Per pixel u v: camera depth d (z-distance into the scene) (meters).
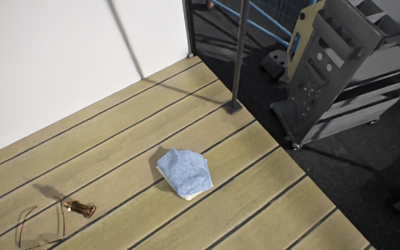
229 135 0.876
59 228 0.732
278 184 0.780
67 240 0.714
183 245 0.698
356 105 1.461
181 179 0.735
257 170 0.806
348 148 1.702
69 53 0.756
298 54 1.283
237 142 0.861
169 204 0.758
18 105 0.788
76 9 0.672
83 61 0.804
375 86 1.342
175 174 0.748
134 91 0.993
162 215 0.742
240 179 0.792
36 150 0.869
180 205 0.756
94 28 0.742
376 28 0.825
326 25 0.951
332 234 0.701
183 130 0.893
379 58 1.165
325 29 0.963
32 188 0.798
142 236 0.714
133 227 0.727
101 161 0.839
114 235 0.718
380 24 0.894
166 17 0.863
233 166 0.816
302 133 1.501
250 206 0.748
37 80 0.761
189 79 1.017
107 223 0.735
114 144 0.872
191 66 1.054
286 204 0.748
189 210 0.747
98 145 0.871
